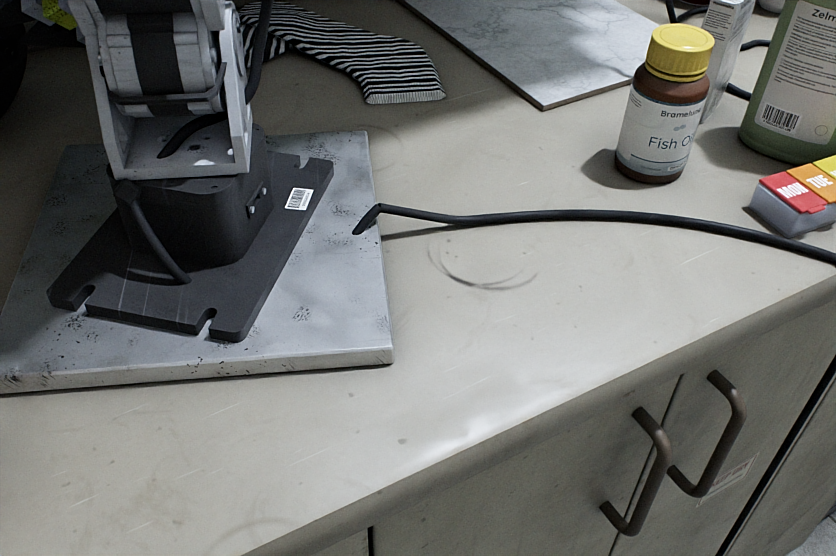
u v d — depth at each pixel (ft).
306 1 2.716
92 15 1.285
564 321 1.599
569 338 1.565
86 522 1.255
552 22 2.569
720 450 1.933
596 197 1.910
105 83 1.361
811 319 1.995
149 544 1.229
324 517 1.282
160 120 1.587
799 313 1.745
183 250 1.578
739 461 2.476
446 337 1.562
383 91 2.215
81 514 1.265
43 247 1.666
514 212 1.823
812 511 3.568
